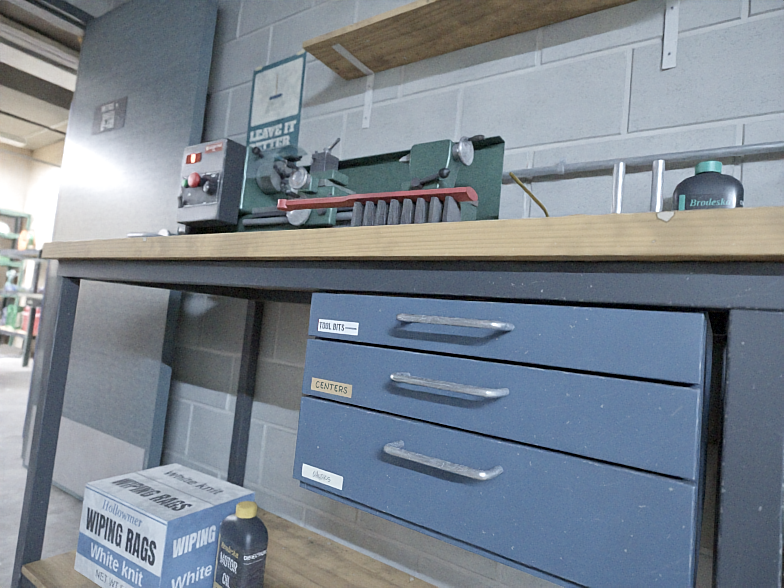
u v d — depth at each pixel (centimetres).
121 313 177.5
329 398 62.4
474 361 51.6
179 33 177.2
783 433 36.4
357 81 149.6
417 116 135.0
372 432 58.0
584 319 45.7
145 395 163.6
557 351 46.8
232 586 91.3
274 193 125.7
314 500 140.6
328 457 61.4
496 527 48.2
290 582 110.4
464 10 113.4
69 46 395.1
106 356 179.8
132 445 164.3
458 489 51.0
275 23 176.6
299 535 134.6
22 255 624.3
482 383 50.8
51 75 400.1
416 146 98.0
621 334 43.8
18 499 177.0
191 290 138.5
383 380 57.9
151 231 172.7
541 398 47.1
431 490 52.7
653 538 40.6
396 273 58.2
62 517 166.1
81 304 194.4
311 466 62.8
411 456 50.3
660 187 56.0
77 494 180.1
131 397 168.0
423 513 53.0
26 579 105.6
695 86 96.8
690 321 40.9
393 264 58.6
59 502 177.8
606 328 44.5
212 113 192.5
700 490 47.8
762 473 36.9
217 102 191.3
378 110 143.4
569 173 109.2
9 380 405.5
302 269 67.4
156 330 164.3
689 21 98.7
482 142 104.8
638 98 102.6
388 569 120.6
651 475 41.5
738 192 81.4
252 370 157.9
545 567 45.2
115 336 178.0
